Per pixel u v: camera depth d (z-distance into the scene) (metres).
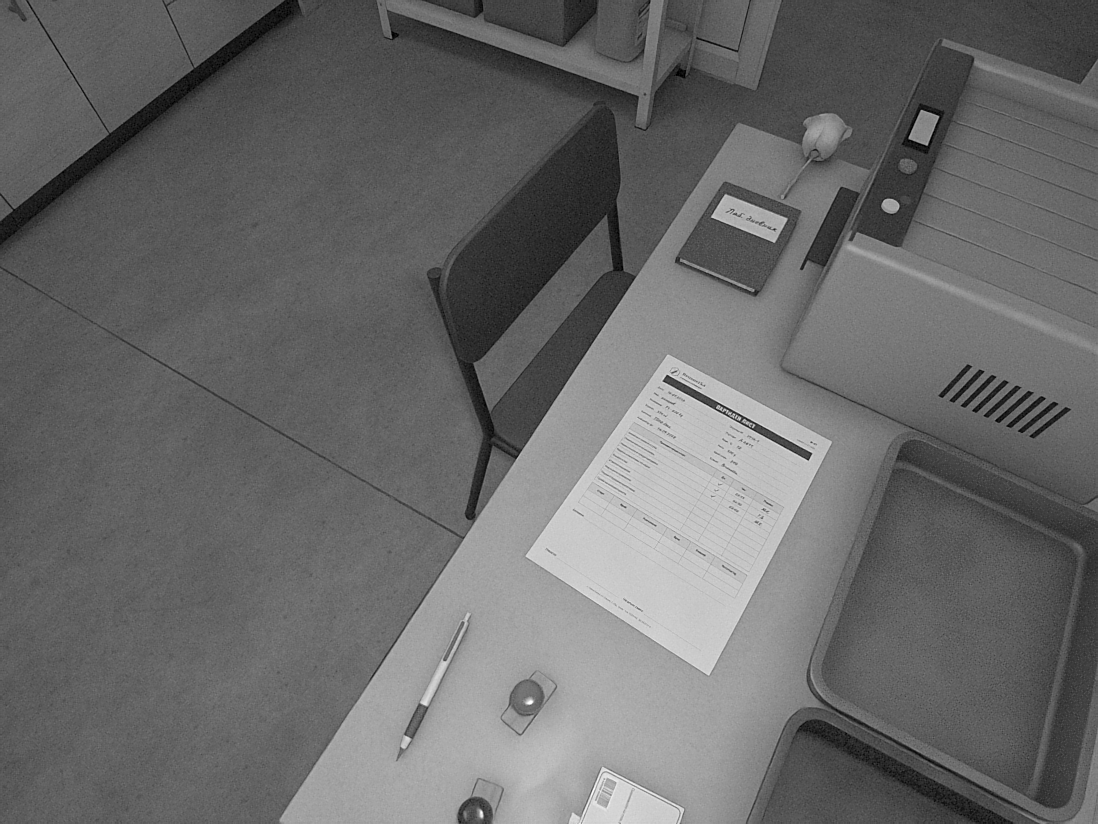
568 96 2.215
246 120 2.166
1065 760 0.581
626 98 2.210
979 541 0.710
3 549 1.472
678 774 0.610
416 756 0.617
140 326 1.768
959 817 0.585
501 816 0.594
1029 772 0.602
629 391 0.806
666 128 2.138
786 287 0.882
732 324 0.853
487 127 2.140
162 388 1.675
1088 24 2.454
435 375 1.692
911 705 0.632
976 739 0.617
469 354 0.946
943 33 2.405
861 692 0.639
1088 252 0.671
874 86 2.249
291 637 1.385
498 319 0.972
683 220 0.939
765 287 0.882
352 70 2.288
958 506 0.730
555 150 0.921
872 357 0.724
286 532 1.495
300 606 1.416
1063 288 0.648
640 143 2.103
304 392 1.669
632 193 1.997
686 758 0.616
